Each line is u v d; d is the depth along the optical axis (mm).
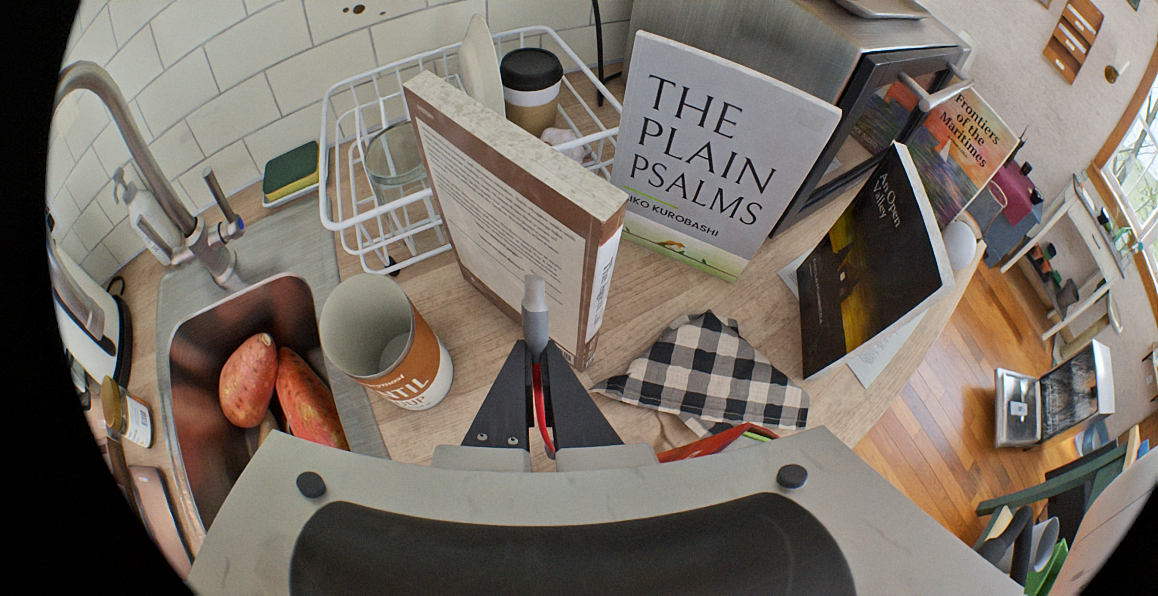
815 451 65
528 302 130
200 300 240
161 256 221
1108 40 758
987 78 1736
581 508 51
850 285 303
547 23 504
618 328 354
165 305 205
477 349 317
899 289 234
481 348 319
